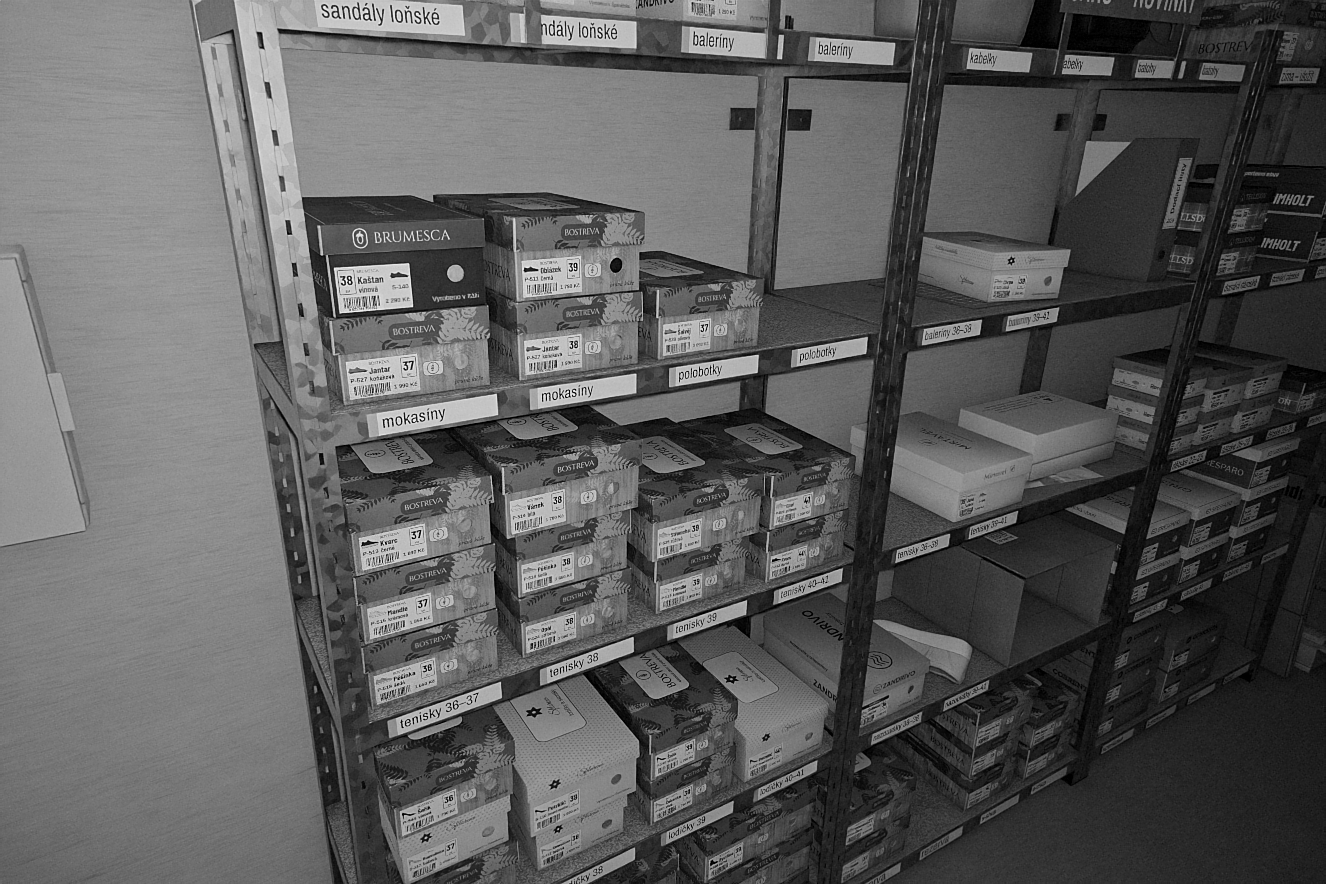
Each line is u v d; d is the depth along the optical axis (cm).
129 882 151.4
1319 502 301.8
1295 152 280.9
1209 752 269.5
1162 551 240.9
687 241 169.3
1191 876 225.8
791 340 142.6
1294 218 229.9
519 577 129.6
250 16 86.8
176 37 116.5
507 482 121.7
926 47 134.4
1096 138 226.2
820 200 183.9
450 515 119.0
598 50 106.9
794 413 200.4
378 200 124.0
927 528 180.9
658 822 163.8
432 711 125.5
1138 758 265.7
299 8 89.0
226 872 160.6
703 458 154.5
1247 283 212.3
